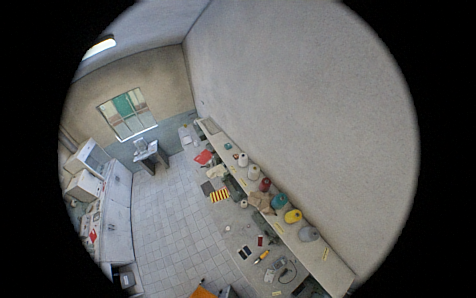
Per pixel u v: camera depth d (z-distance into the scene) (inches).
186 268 48.47
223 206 53.00
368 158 9.23
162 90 77.24
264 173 37.78
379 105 6.28
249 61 20.45
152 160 112.60
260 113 26.25
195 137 95.75
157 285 35.15
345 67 7.73
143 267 41.71
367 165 9.53
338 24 5.30
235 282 44.17
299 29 9.14
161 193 89.63
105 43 13.95
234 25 17.17
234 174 38.53
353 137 10.47
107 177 59.69
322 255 17.94
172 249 56.66
